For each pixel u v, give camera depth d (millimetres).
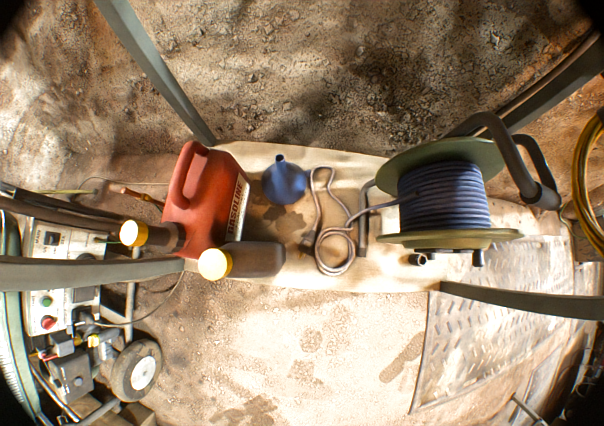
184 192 270
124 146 659
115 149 666
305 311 551
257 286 568
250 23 273
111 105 505
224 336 512
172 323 508
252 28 284
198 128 394
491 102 278
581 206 104
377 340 527
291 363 497
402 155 252
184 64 362
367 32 259
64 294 203
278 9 243
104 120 565
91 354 268
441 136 445
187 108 332
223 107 482
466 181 211
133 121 586
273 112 500
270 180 405
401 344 521
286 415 430
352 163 486
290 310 550
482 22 140
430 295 567
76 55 285
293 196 425
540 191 92
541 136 296
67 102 434
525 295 166
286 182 394
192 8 217
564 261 605
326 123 506
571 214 623
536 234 666
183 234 235
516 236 152
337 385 475
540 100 142
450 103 335
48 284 83
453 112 355
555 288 551
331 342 523
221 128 563
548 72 120
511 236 154
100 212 352
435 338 520
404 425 402
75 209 271
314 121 517
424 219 242
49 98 380
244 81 408
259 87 425
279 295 563
